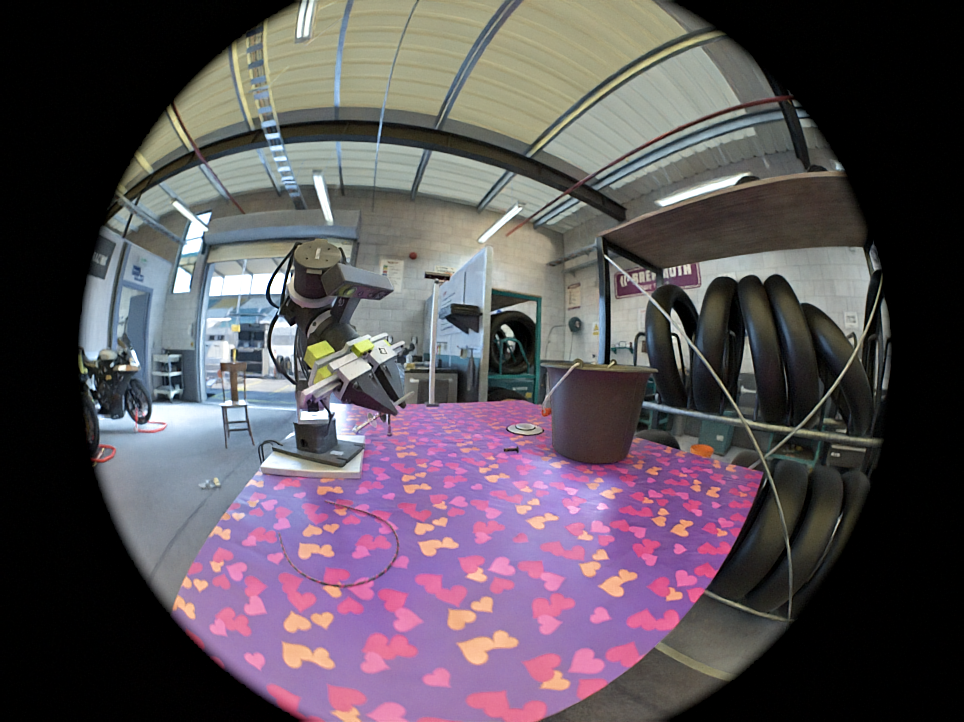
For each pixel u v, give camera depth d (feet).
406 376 7.210
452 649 0.374
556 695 0.174
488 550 0.888
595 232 15.362
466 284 7.861
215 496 2.883
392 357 1.109
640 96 4.412
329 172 9.920
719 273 7.876
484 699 0.182
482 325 6.553
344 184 11.440
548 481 1.552
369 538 0.867
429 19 2.013
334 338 0.924
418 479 1.515
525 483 1.533
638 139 6.948
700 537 0.699
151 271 4.312
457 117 7.455
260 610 0.256
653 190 10.461
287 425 8.957
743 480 1.020
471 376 6.605
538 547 0.901
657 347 2.664
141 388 2.869
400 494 1.300
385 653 0.312
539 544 0.922
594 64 3.599
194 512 1.959
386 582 0.630
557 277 18.415
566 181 10.704
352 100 5.302
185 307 7.657
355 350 0.937
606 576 0.659
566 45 3.011
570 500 1.293
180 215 5.889
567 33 2.423
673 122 5.017
